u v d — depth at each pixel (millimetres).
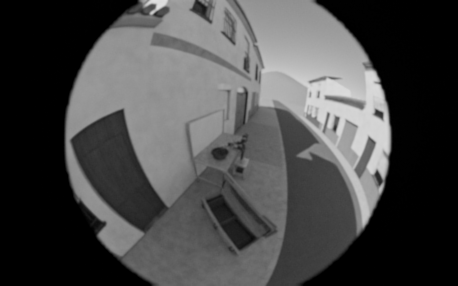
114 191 656
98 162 467
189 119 1935
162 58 941
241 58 3629
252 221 1267
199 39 1345
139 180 1146
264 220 999
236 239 1237
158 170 1418
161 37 708
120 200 728
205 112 2394
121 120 788
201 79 1904
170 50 980
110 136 660
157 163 1387
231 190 1761
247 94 6063
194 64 1561
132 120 878
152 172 1299
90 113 279
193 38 1212
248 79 5424
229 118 3981
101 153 529
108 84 409
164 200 1569
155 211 1429
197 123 2102
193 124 1984
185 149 2017
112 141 691
